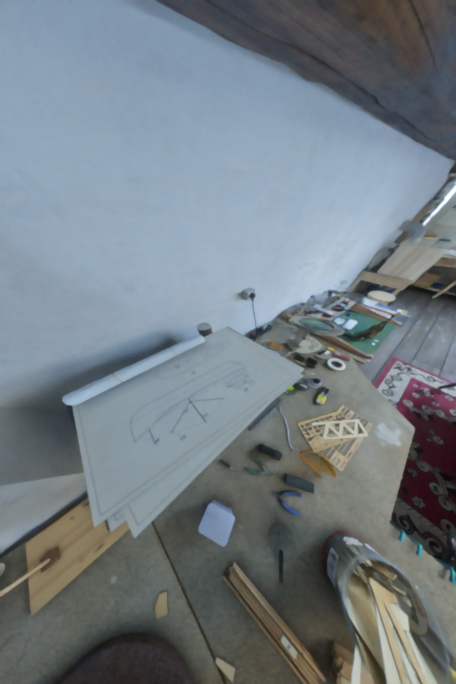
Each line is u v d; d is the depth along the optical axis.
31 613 0.399
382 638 0.307
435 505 1.016
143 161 0.298
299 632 0.389
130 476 0.291
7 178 0.231
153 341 0.655
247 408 0.381
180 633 0.388
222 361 0.488
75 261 0.339
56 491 0.471
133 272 0.423
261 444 0.666
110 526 0.250
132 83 0.238
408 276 1.868
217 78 0.283
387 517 0.525
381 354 1.968
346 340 1.133
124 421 0.361
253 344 0.544
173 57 0.243
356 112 0.489
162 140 0.294
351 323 1.235
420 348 2.041
